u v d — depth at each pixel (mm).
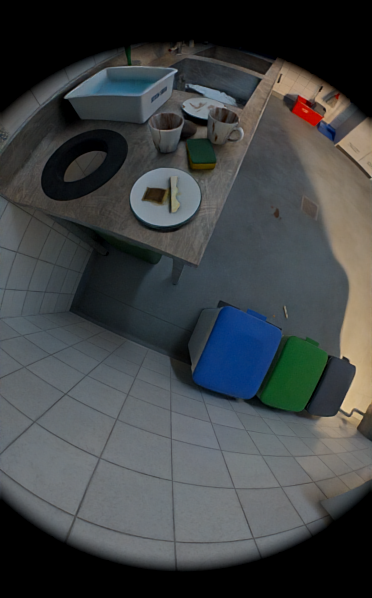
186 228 422
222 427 575
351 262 1418
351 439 623
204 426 548
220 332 741
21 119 219
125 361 837
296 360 761
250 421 682
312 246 1383
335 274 1404
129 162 409
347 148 1274
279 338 762
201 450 416
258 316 773
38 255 676
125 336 1246
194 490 265
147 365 912
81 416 364
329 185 1395
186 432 482
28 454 181
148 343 1314
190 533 153
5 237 445
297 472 362
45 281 803
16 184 366
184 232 421
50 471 179
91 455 266
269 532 149
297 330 1385
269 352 753
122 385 612
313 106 1106
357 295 1430
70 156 418
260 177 1344
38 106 232
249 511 216
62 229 768
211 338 748
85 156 624
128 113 358
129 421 435
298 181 1368
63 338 733
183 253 422
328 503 187
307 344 774
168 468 315
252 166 1339
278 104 1350
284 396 762
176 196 404
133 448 341
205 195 423
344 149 1327
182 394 743
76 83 257
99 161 742
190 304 1329
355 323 1434
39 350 531
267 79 428
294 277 1374
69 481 181
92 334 977
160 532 145
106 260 1288
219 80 534
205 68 464
